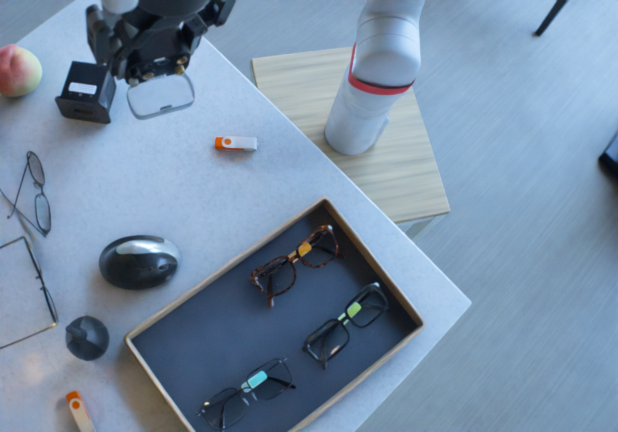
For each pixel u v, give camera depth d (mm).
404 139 1137
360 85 880
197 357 791
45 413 743
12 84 822
